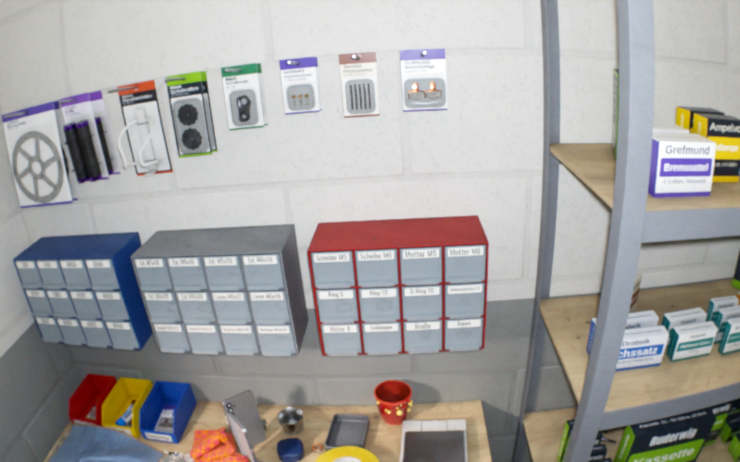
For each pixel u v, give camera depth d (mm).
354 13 887
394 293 949
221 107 966
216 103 963
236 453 1052
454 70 920
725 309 818
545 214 983
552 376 1188
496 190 1008
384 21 891
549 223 1025
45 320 1036
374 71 879
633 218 594
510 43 893
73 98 886
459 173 1001
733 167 676
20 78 941
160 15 892
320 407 1238
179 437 1114
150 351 1217
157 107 950
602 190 681
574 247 1049
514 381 1199
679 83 892
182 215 1060
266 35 909
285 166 1009
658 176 626
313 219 1050
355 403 1241
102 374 1269
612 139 893
